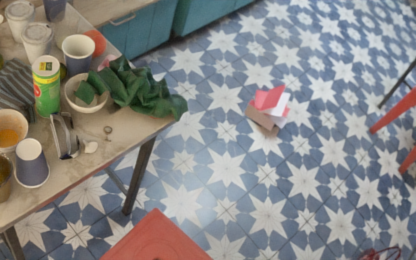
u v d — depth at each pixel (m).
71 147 1.115
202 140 2.009
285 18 2.502
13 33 1.262
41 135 1.131
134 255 1.271
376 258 1.586
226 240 1.758
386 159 1.980
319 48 2.381
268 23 2.462
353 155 1.988
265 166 1.944
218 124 2.058
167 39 2.246
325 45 2.401
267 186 1.891
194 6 2.070
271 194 1.870
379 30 2.549
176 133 2.025
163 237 1.300
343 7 2.637
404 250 1.706
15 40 1.294
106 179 1.896
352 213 1.818
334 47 2.399
